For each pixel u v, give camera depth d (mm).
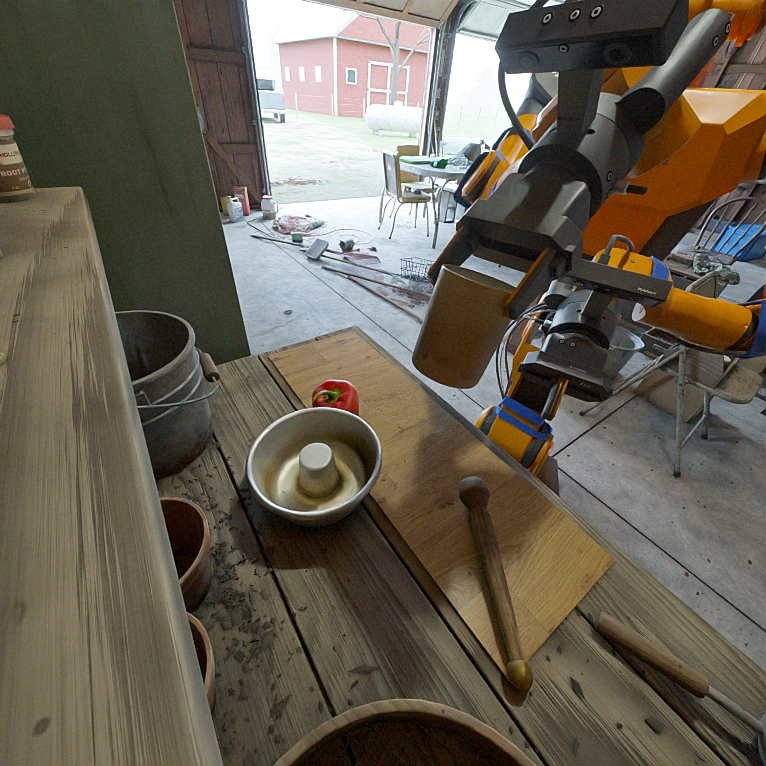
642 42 221
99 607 88
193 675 84
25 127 432
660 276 505
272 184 5987
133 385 388
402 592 405
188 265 623
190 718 74
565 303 539
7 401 141
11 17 384
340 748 306
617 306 516
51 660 80
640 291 425
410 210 5073
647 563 1320
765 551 1388
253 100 4156
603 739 321
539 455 879
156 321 518
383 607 392
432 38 4989
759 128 495
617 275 434
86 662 80
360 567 424
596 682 353
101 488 114
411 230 4514
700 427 1931
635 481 1615
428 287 3159
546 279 300
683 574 1296
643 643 357
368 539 451
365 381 696
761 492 1612
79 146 467
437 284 322
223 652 352
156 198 544
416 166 3746
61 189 401
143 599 90
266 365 724
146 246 571
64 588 91
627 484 1599
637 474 1648
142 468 123
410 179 4677
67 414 137
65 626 85
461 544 450
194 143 534
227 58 3856
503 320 309
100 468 120
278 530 453
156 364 562
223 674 339
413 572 425
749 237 4247
